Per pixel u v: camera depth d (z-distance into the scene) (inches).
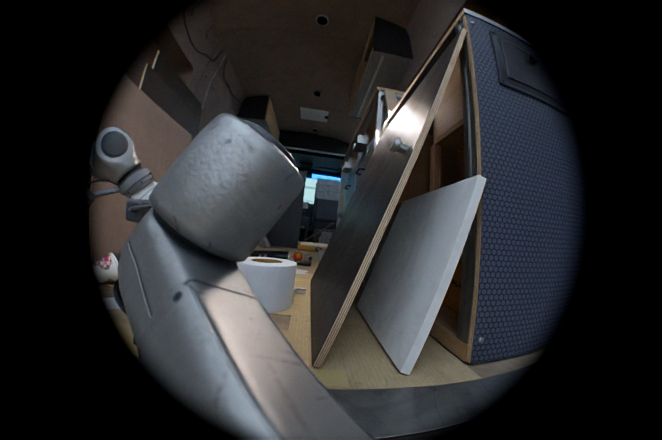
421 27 51.48
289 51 76.07
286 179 5.15
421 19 50.91
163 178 4.55
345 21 61.67
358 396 9.23
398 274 17.25
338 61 79.17
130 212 6.06
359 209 21.69
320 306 16.89
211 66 68.50
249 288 4.85
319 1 55.67
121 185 13.08
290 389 2.61
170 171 4.51
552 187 14.46
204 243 4.42
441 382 10.43
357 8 56.58
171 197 4.25
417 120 15.97
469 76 15.34
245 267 18.87
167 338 2.73
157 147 33.52
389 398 9.17
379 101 40.27
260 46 73.18
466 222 12.57
